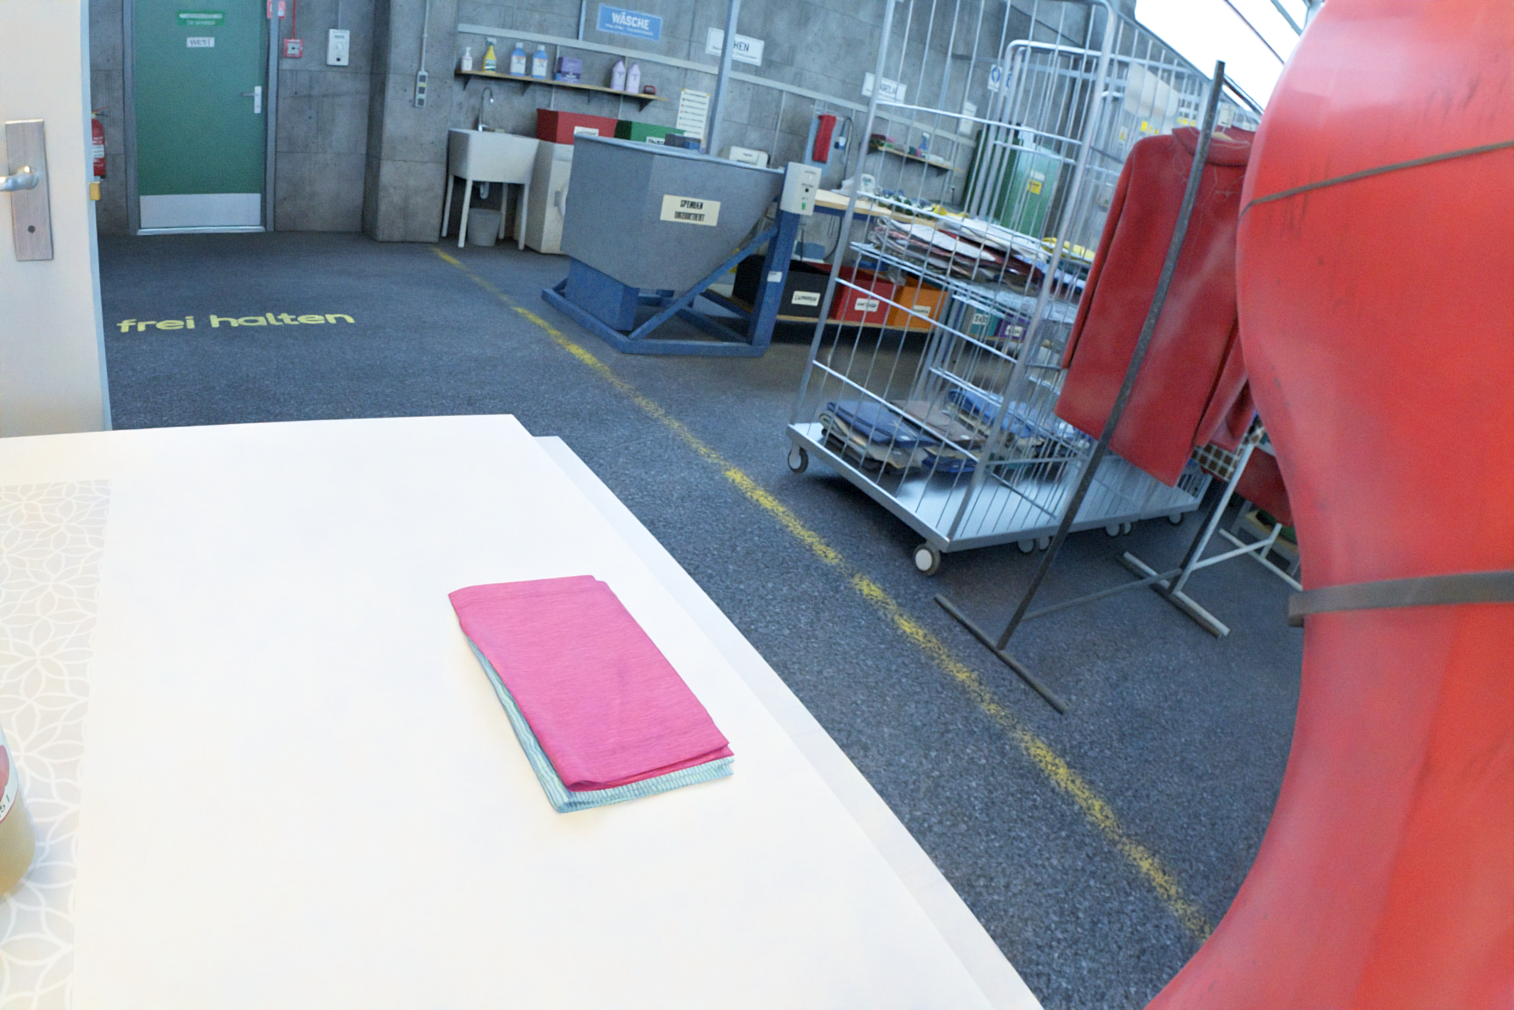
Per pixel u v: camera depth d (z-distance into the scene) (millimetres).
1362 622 51
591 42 5403
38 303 800
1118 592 1780
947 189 6751
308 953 298
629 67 5601
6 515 577
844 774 391
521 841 353
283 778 381
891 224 2041
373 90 5299
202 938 300
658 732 405
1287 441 71
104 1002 270
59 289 796
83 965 283
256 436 721
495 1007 279
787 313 3933
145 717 410
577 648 466
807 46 5718
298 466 673
